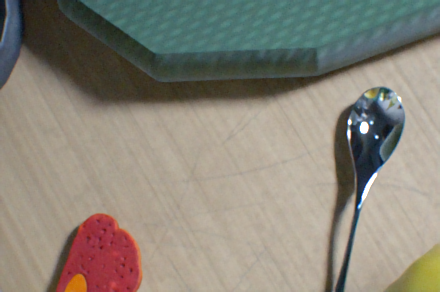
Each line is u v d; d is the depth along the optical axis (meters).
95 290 0.614
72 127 0.645
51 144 0.643
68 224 0.632
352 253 0.620
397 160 0.631
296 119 0.640
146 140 0.641
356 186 0.617
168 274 0.622
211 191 0.632
